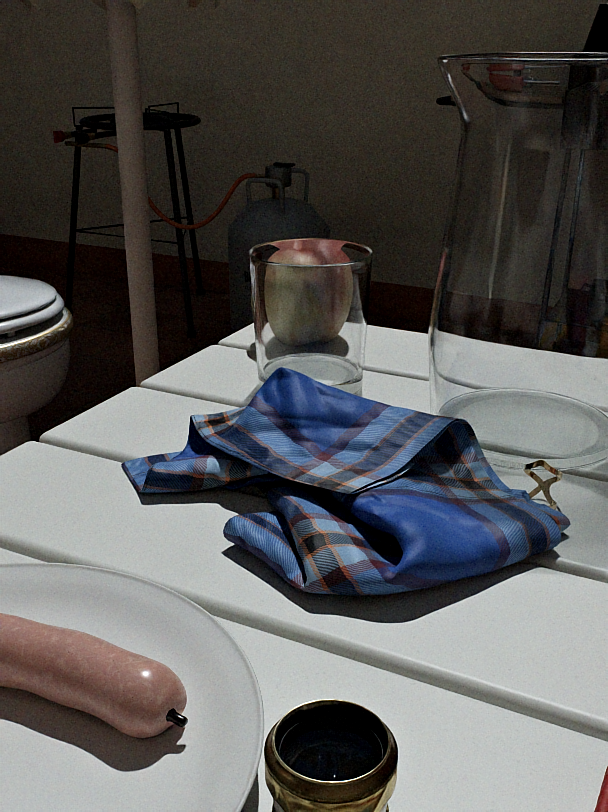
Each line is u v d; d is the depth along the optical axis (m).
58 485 0.494
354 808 0.248
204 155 3.378
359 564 0.389
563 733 0.321
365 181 3.124
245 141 3.281
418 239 3.109
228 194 2.704
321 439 0.473
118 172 3.581
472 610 0.388
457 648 0.365
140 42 3.338
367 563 0.389
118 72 1.236
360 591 0.385
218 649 0.336
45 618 0.367
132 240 1.323
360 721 0.275
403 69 2.934
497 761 0.309
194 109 3.331
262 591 0.402
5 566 0.384
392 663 0.360
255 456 0.466
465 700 0.337
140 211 1.309
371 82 2.997
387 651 0.364
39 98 3.633
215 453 0.493
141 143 1.279
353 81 3.023
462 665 0.355
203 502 0.476
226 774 0.282
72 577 0.379
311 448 0.469
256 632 0.375
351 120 3.073
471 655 0.361
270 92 3.172
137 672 0.304
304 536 0.405
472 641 0.369
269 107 3.193
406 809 0.290
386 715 0.330
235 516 0.435
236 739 0.295
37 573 0.382
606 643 0.368
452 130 2.930
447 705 0.334
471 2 2.772
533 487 0.491
